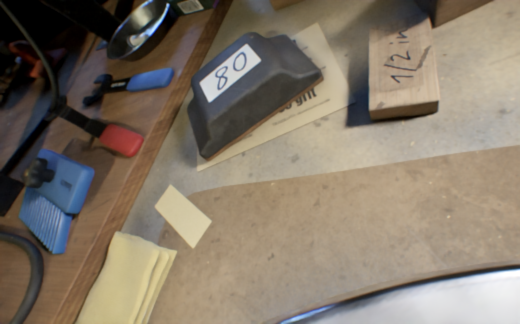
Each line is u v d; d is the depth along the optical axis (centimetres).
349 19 22.5
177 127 27.5
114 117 31.1
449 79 16.1
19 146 39.8
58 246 23.6
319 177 17.3
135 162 25.0
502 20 16.2
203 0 30.5
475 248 12.1
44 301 22.2
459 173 13.6
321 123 19.2
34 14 63.1
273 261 16.3
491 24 16.4
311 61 20.4
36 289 22.7
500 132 13.6
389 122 16.7
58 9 36.6
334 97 19.5
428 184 14.1
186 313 17.6
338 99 19.3
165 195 23.6
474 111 14.7
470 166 13.6
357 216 15.1
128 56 33.3
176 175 24.2
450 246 12.5
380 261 13.6
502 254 11.6
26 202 29.5
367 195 15.4
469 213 12.7
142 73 31.2
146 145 25.8
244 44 21.5
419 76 15.7
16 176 37.5
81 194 24.1
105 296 19.6
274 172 19.2
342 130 18.1
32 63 56.3
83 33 54.7
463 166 13.7
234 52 21.7
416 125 15.8
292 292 15.0
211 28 31.2
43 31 67.2
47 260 24.7
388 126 16.6
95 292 20.3
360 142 17.1
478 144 13.9
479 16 17.0
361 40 20.8
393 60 17.0
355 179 16.1
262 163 20.1
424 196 13.9
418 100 15.1
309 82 20.0
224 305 16.6
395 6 20.7
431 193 13.9
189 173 23.5
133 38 35.0
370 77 17.4
